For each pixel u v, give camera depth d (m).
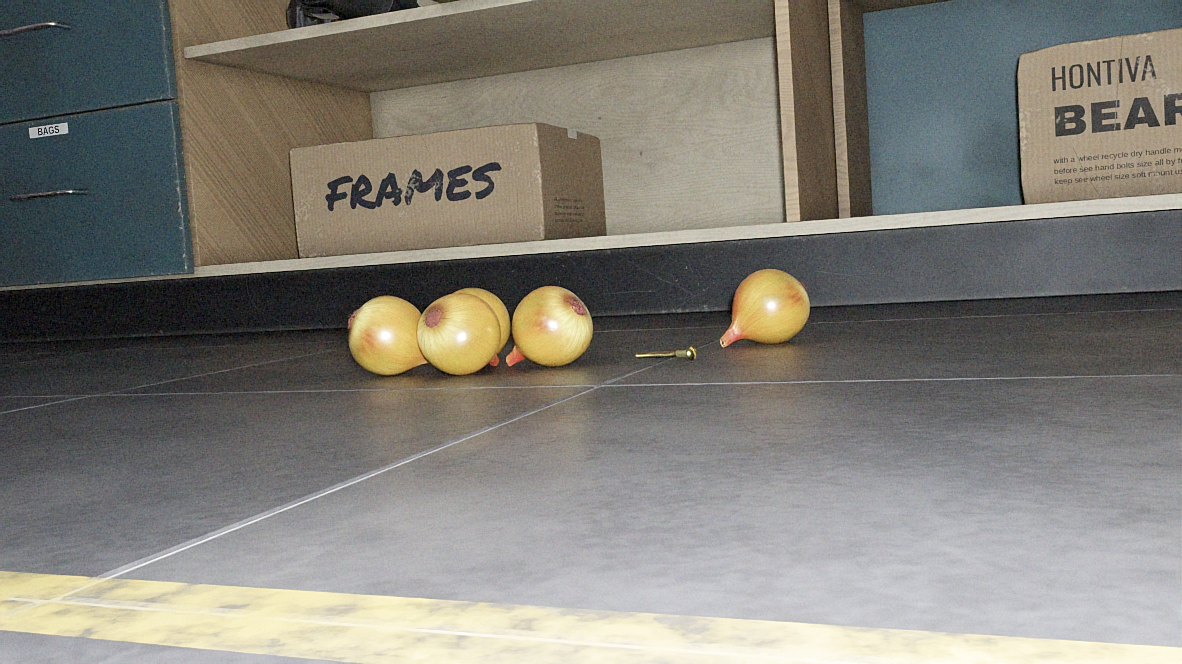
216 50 1.792
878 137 1.961
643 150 2.109
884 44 1.942
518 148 1.743
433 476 0.525
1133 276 1.364
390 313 0.975
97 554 0.419
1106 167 1.446
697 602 0.315
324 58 1.902
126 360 1.432
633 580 0.340
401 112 2.300
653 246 1.596
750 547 0.367
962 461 0.476
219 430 0.729
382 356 0.973
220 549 0.414
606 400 0.743
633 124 2.112
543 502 0.454
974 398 0.642
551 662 0.277
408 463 0.563
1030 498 0.405
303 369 1.128
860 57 1.885
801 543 0.367
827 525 0.387
